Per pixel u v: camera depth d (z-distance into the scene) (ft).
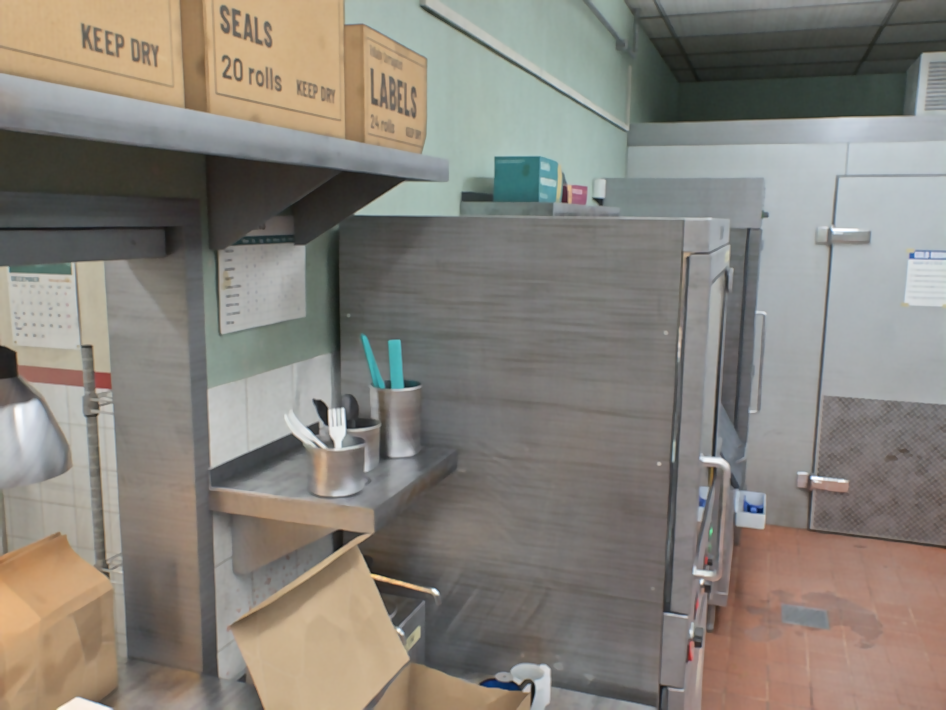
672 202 13.709
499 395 5.321
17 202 3.277
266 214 4.267
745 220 13.387
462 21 7.501
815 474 16.181
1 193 3.207
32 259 3.468
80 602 4.148
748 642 12.058
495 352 5.285
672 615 5.176
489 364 5.310
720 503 5.111
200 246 4.339
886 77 22.336
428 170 4.755
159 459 4.482
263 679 2.991
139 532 4.604
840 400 15.824
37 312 9.690
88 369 6.344
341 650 3.394
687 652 5.257
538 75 9.972
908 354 15.334
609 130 14.669
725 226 6.265
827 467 16.083
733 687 10.897
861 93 22.581
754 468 16.646
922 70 15.391
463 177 7.951
